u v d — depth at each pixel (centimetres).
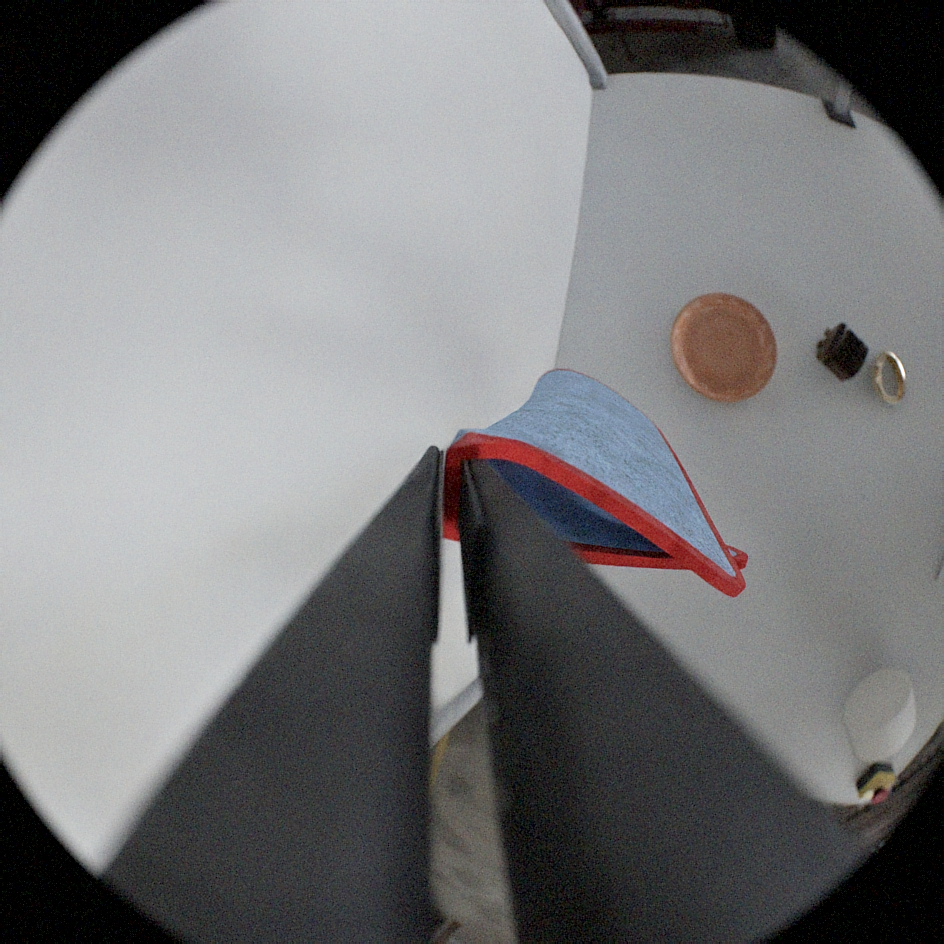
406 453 31.9
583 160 44.1
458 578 47.5
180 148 8.3
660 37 60.3
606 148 42.3
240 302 15.7
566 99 33.8
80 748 8.6
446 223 26.5
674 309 43.3
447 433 36.3
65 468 9.6
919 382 21.2
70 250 6.3
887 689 21.2
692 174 35.9
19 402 6.5
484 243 31.6
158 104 5.4
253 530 20.8
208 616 18.7
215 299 14.4
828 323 30.0
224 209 12.4
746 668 41.3
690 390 44.0
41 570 8.5
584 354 52.1
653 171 39.3
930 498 21.6
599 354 50.8
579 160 42.9
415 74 16.1
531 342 46.1
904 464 24.8
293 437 21.8
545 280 44.5
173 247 11.2
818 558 34.7
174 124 7.1
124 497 12.9
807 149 21.7
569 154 39.7
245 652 21.7
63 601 9.7
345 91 13.4
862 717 22.3
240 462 18.9
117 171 6.2
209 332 14.9
